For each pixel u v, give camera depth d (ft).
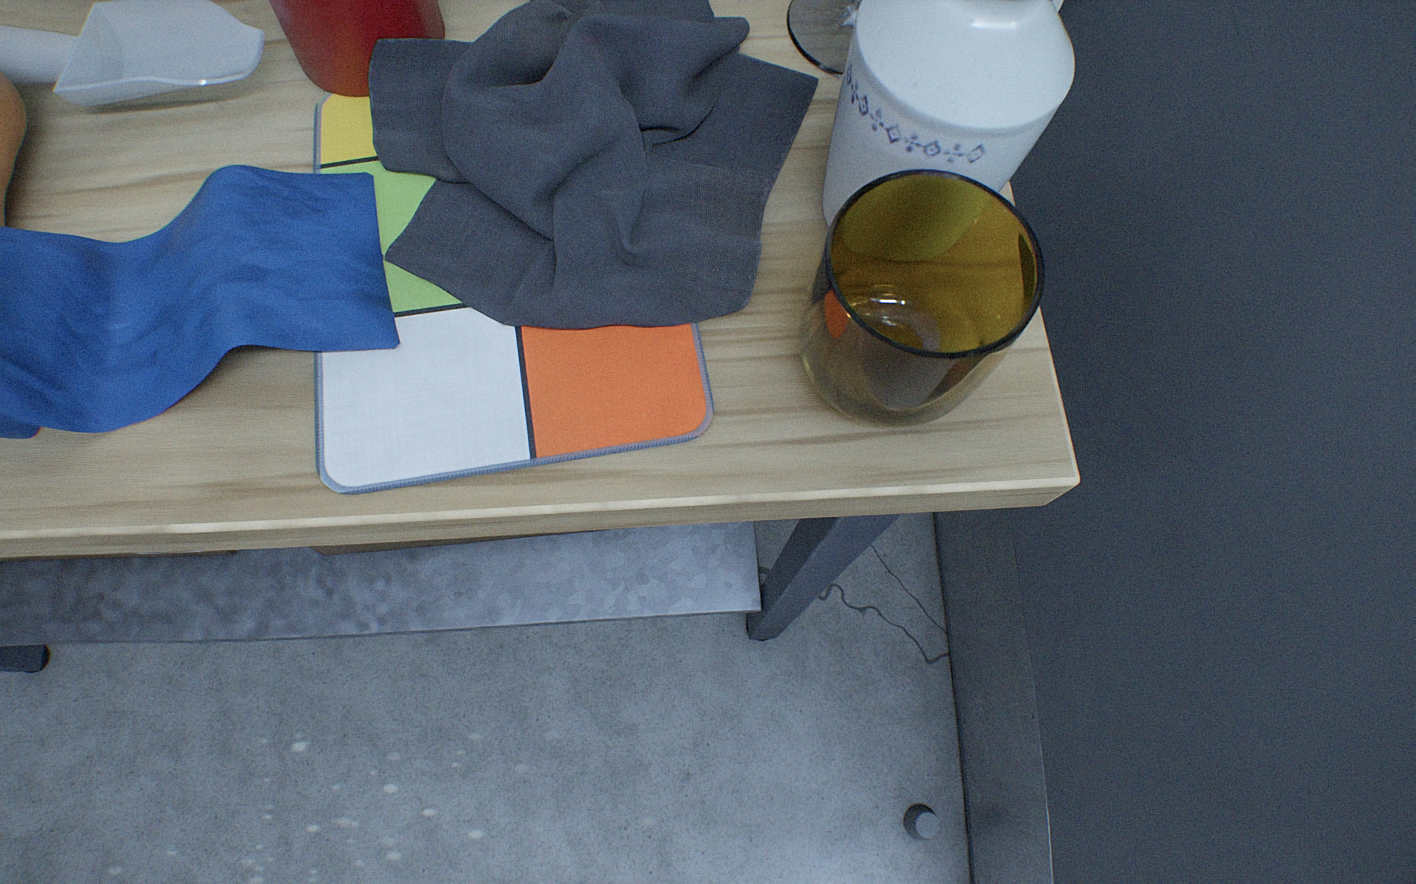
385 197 1.259
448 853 3.463
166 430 1.127
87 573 3.069
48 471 1.102
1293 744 1.551
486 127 1.167
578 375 1.159
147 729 3.603
